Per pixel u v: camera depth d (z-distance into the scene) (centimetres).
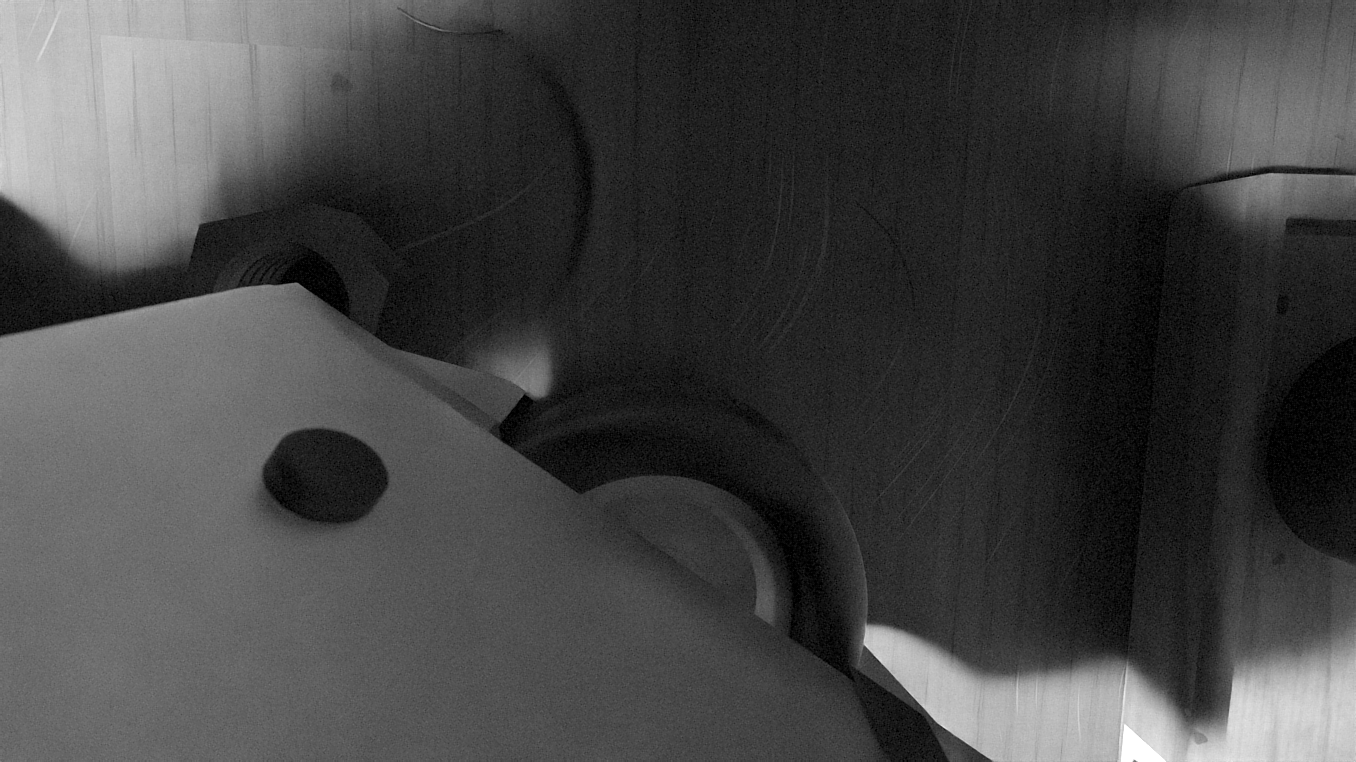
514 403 8.9
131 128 10.6
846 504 12.5
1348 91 12.5
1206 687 11.6
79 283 10.8
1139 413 12.8
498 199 11.2
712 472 7.5
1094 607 13.2
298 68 10.7
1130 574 13.2
